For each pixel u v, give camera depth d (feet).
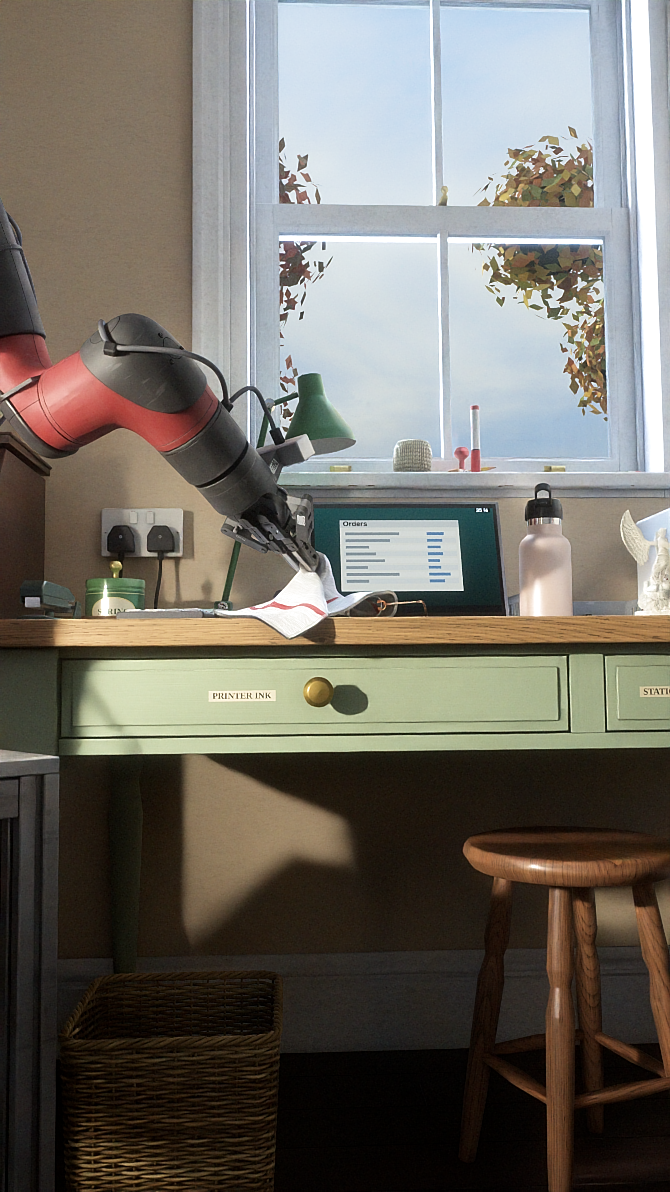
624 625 3.656
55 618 3.795
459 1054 5.911
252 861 6.101
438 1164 4.602
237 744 3.686
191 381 3.232
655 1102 5.236
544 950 6.118
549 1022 4.129
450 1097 5.320
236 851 6.101
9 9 6.434
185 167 6.410
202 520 6.244
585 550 6.345
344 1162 4.629
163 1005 4.494
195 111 6.356
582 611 6.117
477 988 4.651
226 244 6.345
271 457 3.675
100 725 3.662
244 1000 4.517
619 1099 4.160
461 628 3.627
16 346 3.365
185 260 6.364
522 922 6.150
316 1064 5.781
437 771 6.195
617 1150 4.720
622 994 6.075
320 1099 5.310
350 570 5.453
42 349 3.460
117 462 6.246
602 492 6.379
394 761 6.187
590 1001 4.826
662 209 6.541
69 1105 3.704
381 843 6.146
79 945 6.015
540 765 6.228
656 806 6.243
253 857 6.103
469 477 6.245
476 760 6.212
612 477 6.288
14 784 3.055
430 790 6.184
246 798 6.128
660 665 3.782
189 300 6.346
